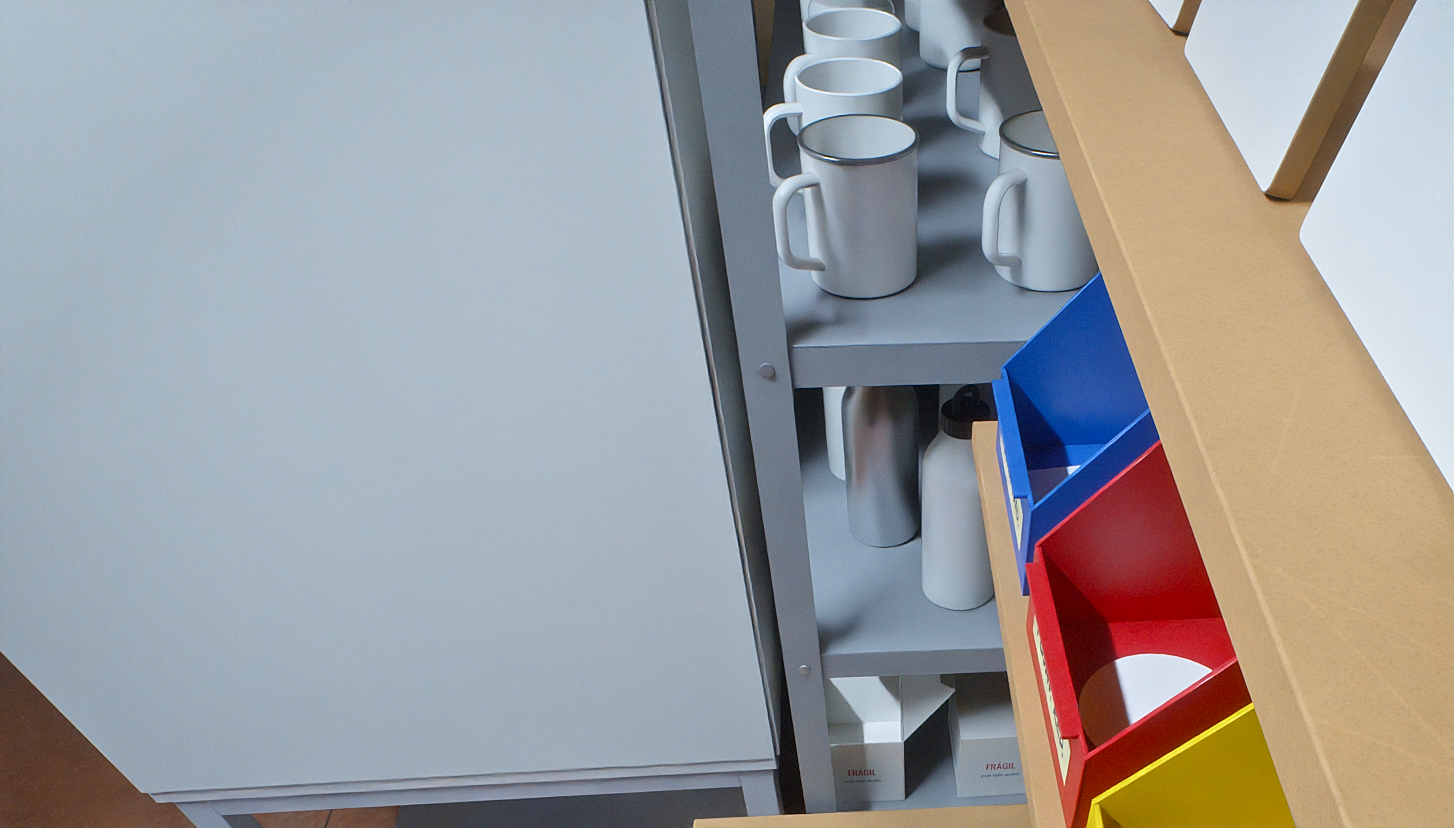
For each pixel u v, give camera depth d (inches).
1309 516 8.33
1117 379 25.44
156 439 36.61
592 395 36.74
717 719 51.22
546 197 31.30
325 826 86.63
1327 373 9.67
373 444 37.54
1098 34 15.50
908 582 39.73
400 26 27.50
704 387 36.86
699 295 34.39
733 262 25.77
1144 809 17.14
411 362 35.16
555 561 42.57
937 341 28.00
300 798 54.45
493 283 33.25
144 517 39.16
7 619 42.52
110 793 88.38
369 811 87.56
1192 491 9.20
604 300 34.02
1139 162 12.58
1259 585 7.82
